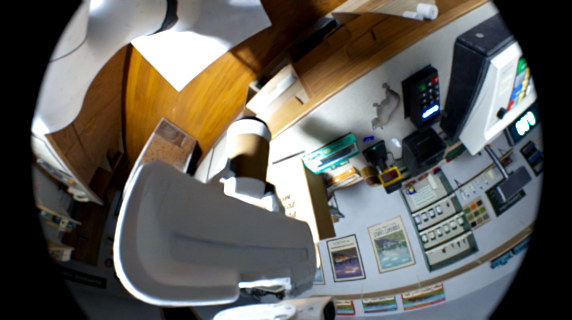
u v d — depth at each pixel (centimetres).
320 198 44.6
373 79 25.6
